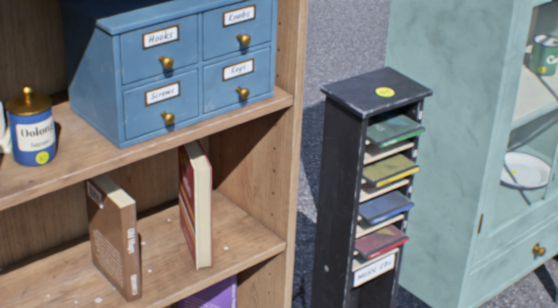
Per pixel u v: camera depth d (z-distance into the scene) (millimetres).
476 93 1842
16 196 1186
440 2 1842
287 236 1633
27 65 1399
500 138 1875
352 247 1790
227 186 1753
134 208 1384
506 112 1844
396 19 1964
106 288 1500
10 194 1182
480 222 1974
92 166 1256
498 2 1716
